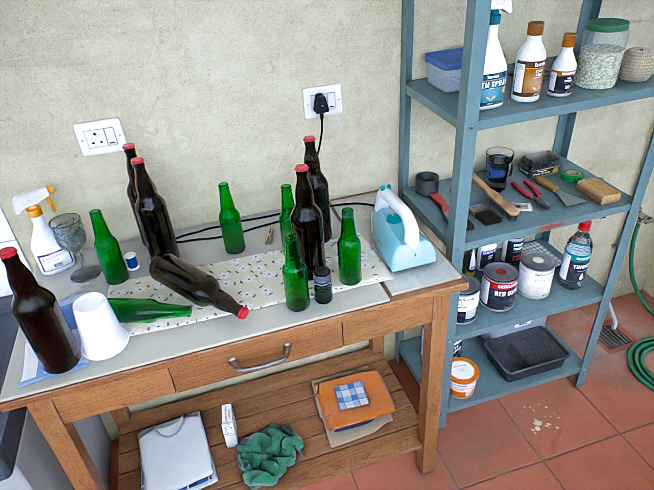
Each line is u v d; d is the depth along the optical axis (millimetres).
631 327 2170
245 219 1506
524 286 1687
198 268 1327
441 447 1761
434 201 1568
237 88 1346
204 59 1285
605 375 1973
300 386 1828
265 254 1361
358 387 1738
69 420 1125
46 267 1326
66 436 1141
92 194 1378
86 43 1192
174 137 1363
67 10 1149
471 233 1422
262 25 1284
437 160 1653
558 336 2014
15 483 1116
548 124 1711
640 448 1720
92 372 1055
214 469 1571
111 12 1175
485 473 1676
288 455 1558
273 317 1158
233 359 1168
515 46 1525
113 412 1702
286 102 1404
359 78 1431
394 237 1260
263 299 1208
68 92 1234
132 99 1284
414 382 1996
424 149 1617
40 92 1217
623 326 2177
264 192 1527
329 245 1377
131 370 1065
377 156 1579
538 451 1730
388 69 1443
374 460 1577
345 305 1177
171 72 1278
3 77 1180
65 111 1253
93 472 1250
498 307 1645
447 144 1633
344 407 1673
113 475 1752
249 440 1590
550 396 1907
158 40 1233
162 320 1169
